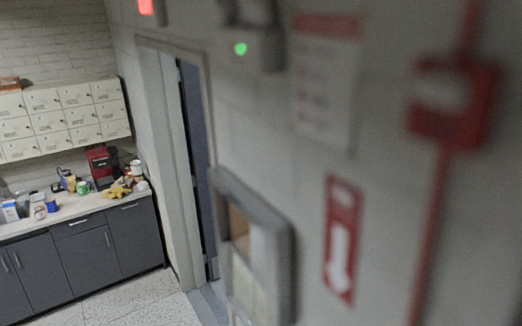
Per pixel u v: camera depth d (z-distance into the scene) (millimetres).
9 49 2653
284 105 946
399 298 750
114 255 3019
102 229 2883
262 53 854
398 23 585
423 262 640
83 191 2915
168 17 1589
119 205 2889
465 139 484
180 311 2914
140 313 2914
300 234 1051
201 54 1328
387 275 765
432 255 646
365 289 844
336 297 966
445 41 525
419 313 711
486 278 551
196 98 2511
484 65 445
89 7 2824
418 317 716
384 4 599
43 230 2661
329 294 994
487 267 545
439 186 572
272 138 1049
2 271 2588
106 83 2850
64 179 2881
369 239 786
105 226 2887
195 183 2804
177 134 2537
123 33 2535
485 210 537
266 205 1168
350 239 842
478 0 456
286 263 1114
